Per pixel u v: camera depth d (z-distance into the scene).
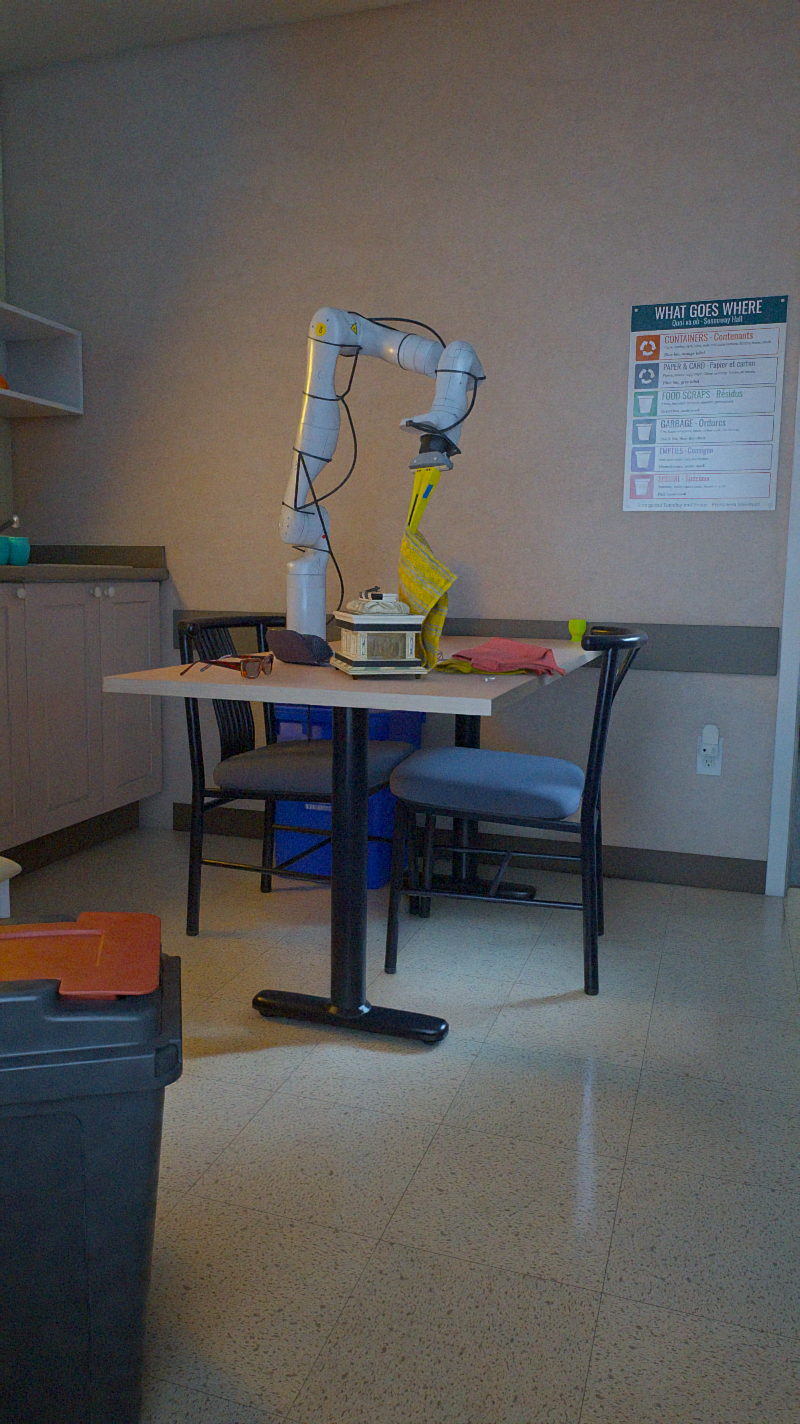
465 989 2.176
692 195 2.716
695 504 2.803
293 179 3.069
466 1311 1.225
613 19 2.728
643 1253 1.335
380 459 3.085
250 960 2.319
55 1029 0.960
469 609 3.050
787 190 2.641
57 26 3.054
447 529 3.043
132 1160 0.991
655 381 2.798
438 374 1.902
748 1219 1.409
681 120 2.703
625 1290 1.265
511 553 2.989
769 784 2.830
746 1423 1.069
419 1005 2.091
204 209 3.174
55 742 2.889
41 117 3.321
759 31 2.619
